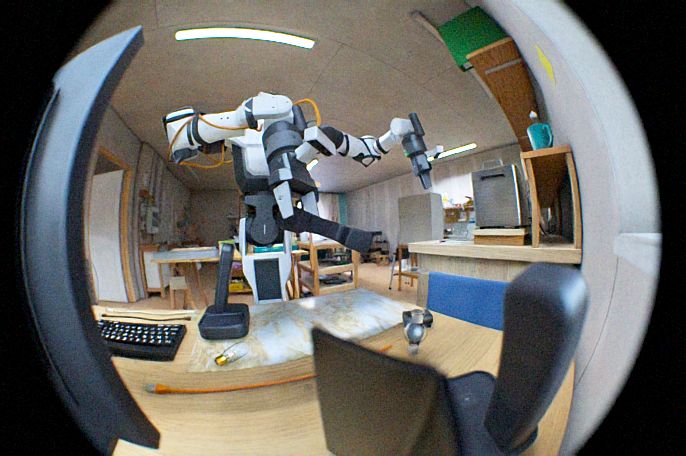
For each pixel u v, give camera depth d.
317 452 0.096
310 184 0.371
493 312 0.370
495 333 0.248
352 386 0.078
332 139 0.697
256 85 1.482
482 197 0.490
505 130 1.973
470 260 0.513
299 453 0.092
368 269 4.471
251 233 0.562
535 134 0.281
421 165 0.597
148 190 1.952
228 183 5.098
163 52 0.562
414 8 0.584
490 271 0.447
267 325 0.379
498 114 1.649
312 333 0.096
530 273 0.058
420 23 0.708
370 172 5.065
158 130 1.626
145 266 1.885
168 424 0.070
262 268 0.592
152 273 1.948
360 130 2.724
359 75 1.482
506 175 0.403
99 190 1.188
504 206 0.423
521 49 0.180
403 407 0.058
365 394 0.072
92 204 1.114
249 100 0.315
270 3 0.545
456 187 3.701
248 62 1.123
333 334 0.089
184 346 0.239
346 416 0.082
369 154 0.835
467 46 0.374
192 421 0.094
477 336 0.261
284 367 0.242
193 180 4.205
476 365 0.187
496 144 2.528
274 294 0.611
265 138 0.345
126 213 1.554
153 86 0.865
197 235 5.129
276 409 0.153
